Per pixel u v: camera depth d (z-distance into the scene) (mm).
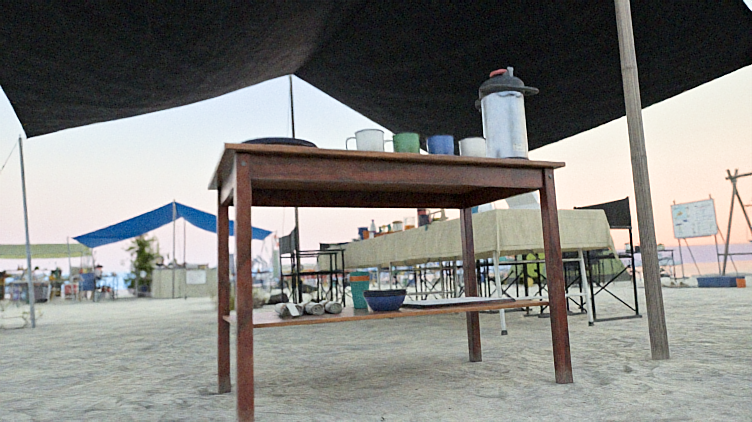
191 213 16080
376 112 6708
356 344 2812
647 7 3707
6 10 2723
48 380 2110
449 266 5074
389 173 1476
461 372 1881
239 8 3294
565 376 1603
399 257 4037
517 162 1615
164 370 2230
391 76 5530
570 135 5805
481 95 1804
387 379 1814
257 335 3532
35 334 4473
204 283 16723
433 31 4550
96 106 4420
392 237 4183
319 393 1640
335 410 1418
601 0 3714
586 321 3470
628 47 2102
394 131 7272
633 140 2059
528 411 1320
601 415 1255
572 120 5276
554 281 1640
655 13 3749
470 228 2144
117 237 16341
